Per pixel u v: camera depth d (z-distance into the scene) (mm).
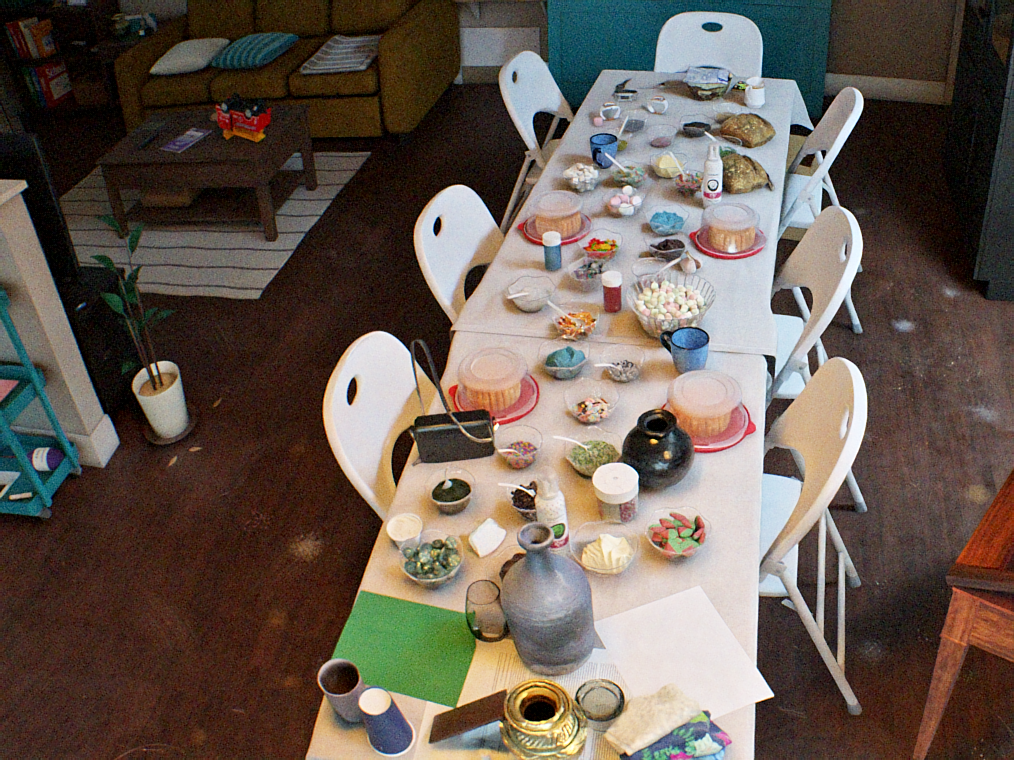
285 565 2607
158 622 2321
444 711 1516
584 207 2959
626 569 1835
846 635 2652
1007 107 3614
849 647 2618
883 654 2605
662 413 1987
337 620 2479
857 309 3964
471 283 3914
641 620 1738
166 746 2000
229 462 2919
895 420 3423
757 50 4306
